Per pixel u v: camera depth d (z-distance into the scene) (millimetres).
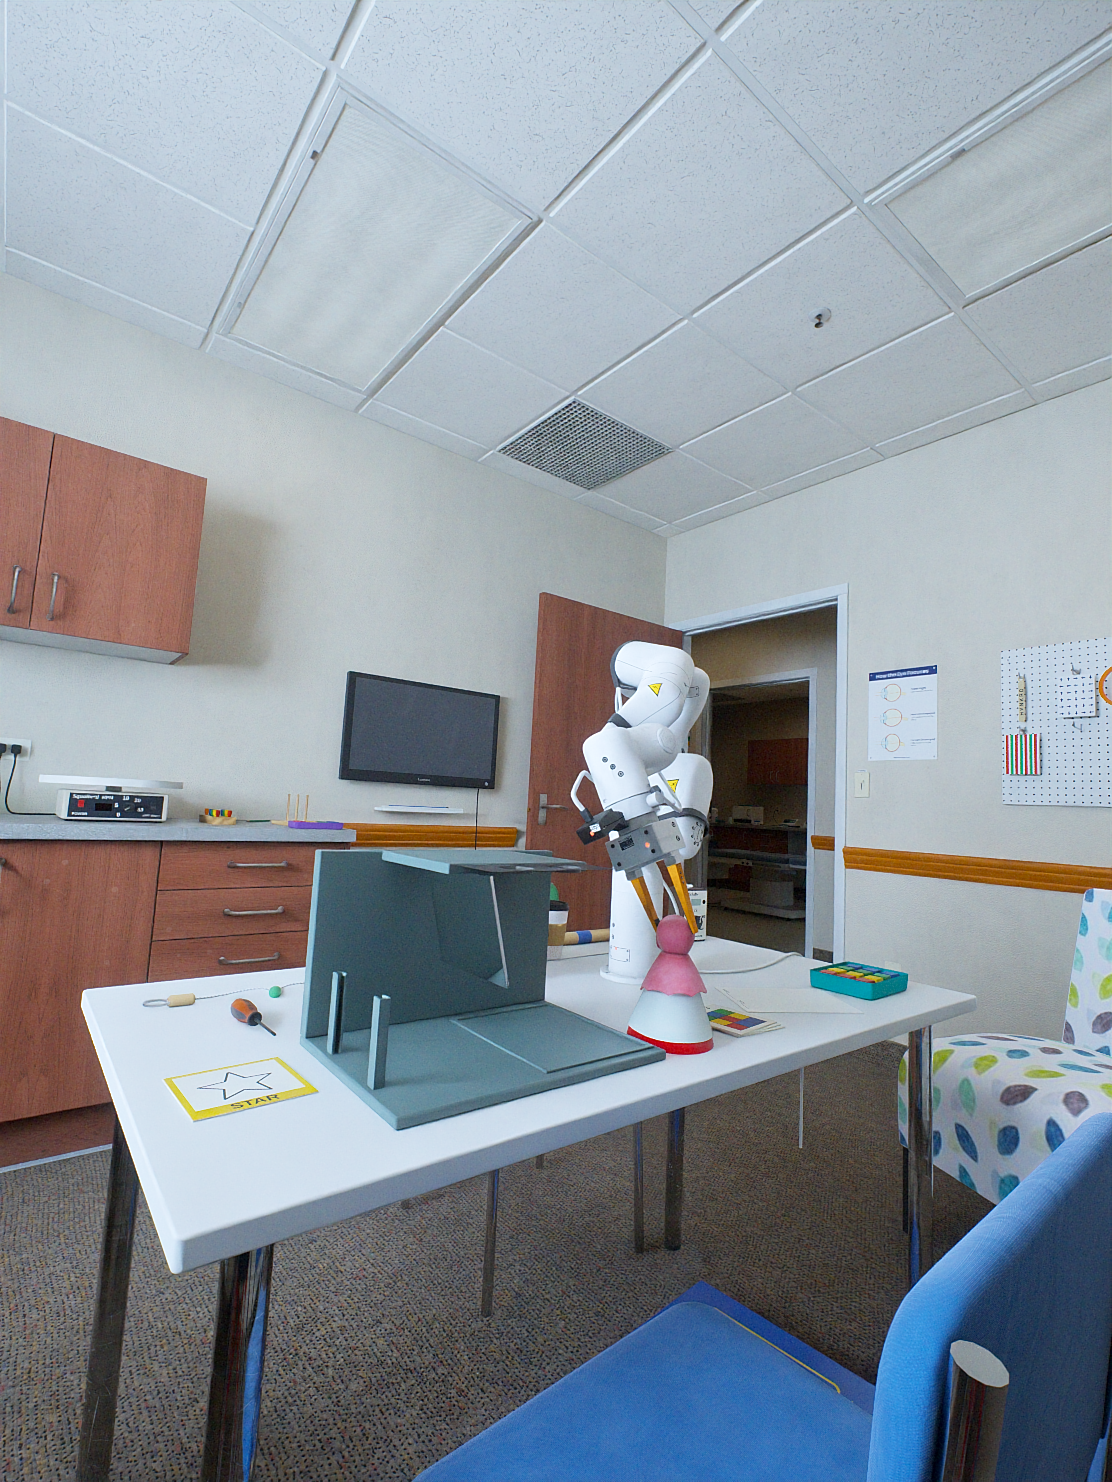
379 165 1857
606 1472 603
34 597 2106
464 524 3412
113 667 2480
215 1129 630
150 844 2022
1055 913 2552
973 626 2873
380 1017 711
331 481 3006
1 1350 1263
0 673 2284
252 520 2797
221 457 2735
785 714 9861
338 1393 1208
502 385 2813
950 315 2305
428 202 1965
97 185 1969
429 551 3285
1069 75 1546
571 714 3574
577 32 1518
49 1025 1858
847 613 3308
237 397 2783
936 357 2512
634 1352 739
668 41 1527
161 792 2554
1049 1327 415
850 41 1509
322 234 2096
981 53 1519
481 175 1882
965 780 2837
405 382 2827
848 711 3264
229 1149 596
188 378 2675
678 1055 883
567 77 1613
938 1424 300
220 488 2728
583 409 2934
